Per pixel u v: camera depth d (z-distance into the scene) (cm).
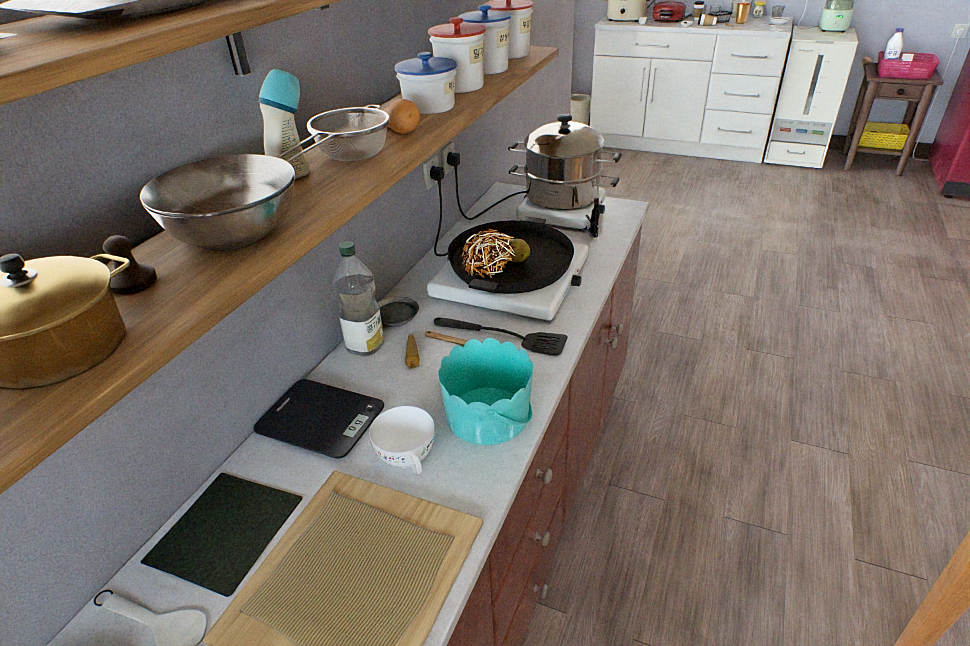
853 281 307.9
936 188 389.0
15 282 65.6
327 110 129.0
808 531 194.9
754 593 179.2
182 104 96.3
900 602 175.4
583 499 208.0
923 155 426.8
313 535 103.7
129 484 101.3
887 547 189.4
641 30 406.3
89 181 85.0
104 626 94.5
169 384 104.8
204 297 80.6
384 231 159.9
